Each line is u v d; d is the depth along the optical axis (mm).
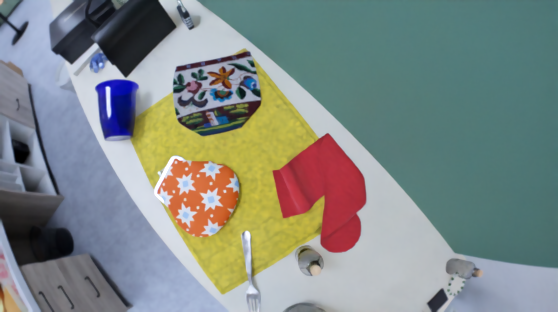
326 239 388
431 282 364
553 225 111
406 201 408
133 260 1168
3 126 919
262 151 425
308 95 457
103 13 424
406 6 161
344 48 277
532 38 76
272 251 382
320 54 328
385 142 356
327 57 320
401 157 344
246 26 438
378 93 288
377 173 422
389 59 229
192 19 506
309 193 399
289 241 387
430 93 211
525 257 172
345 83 333
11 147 896
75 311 649
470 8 110
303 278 374
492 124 158
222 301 360
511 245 198
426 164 298
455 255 377
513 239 190
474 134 187
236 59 462
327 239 389
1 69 974
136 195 404
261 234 389
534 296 171
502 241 216
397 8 171
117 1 514
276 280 373
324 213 394
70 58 440
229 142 428
